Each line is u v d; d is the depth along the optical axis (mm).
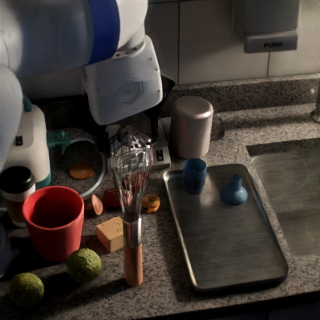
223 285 1157
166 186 1354
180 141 1421
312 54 1540
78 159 1443
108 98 913
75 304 1145
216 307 1141
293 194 1581
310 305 1212
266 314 1205
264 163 1517
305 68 1560
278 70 1551
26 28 650
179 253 1238
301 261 1219
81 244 1254
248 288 1172
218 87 1532
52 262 1219
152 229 1285
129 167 995
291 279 1186
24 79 1452
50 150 1467
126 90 921
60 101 1484
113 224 1250
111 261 1222
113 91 910
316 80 1566
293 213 1603
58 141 1371
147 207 1324
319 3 1463
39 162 1313
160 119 1553
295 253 1503
